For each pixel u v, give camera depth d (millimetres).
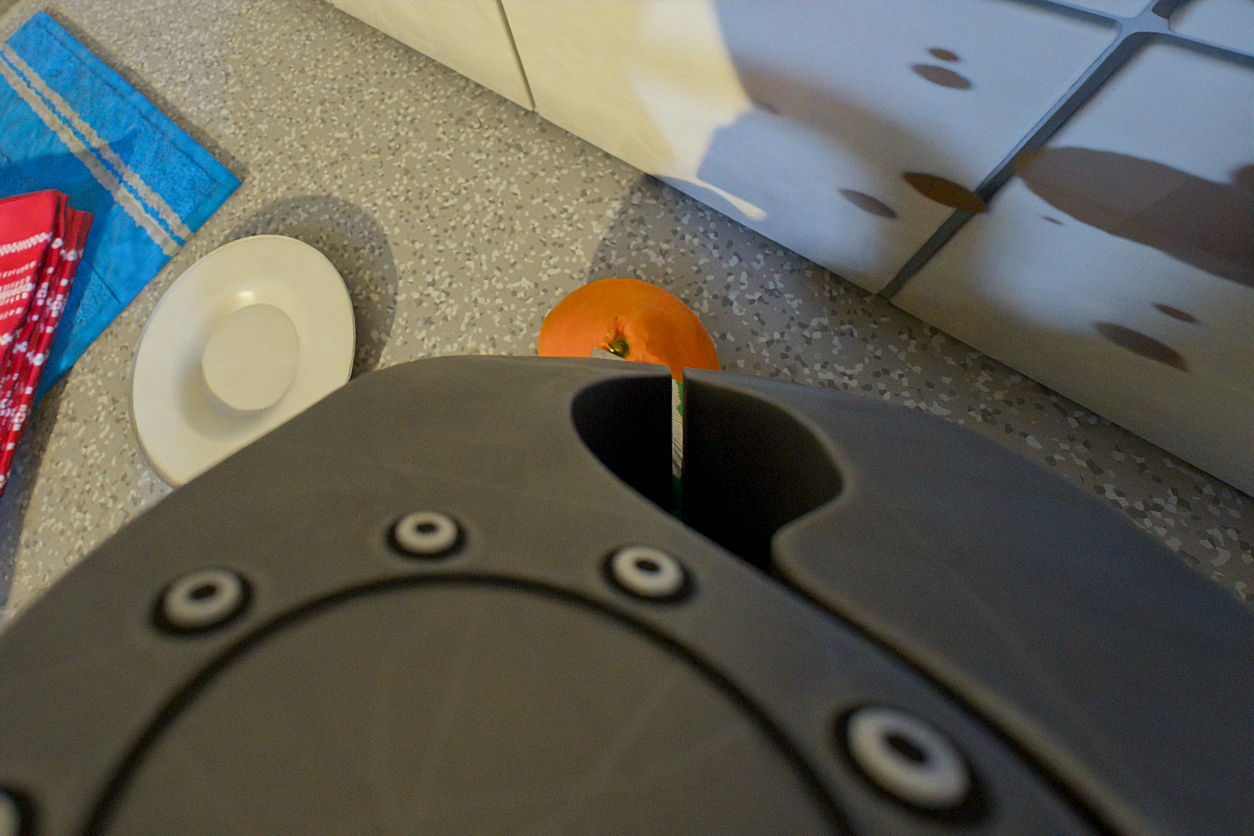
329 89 350
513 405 60
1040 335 177
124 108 386
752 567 71
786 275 237
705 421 83
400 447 50
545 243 270
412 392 63
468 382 68
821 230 210
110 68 410
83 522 268
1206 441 166
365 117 333
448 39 296
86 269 331
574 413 64
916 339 215
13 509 281
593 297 211
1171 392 160
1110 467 186
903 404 207
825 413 62
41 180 376
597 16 197
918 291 200
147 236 331
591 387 71
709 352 201
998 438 196
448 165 304
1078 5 101
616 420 77
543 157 291
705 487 82
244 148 347
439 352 260
